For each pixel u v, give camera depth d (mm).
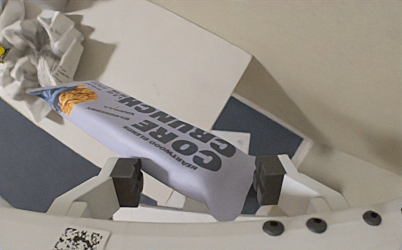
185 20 326
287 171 94
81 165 1256
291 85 368
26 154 1264
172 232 56
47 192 1278
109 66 334
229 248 52
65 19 312
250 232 56
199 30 327
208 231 57
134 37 330
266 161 102
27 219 56
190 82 332
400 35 103
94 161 345
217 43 327
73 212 70
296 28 177
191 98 334
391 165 469
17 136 1257
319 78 257
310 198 82
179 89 334
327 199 75
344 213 60
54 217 59
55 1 297
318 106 393
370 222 53
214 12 245
